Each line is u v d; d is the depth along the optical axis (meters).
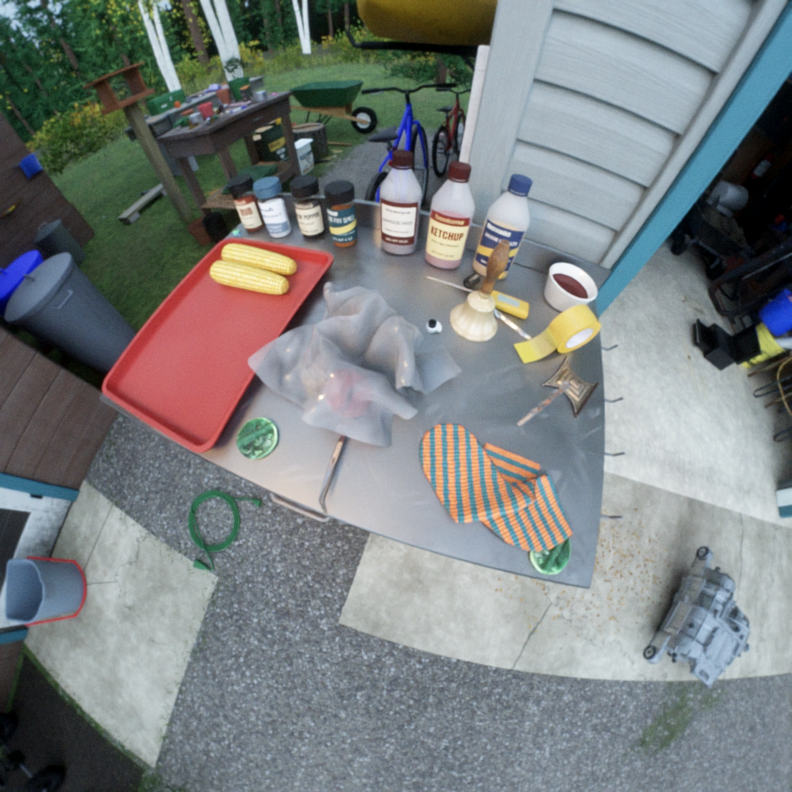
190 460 1.226
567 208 0.435
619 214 0.398
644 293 1.823
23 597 0.698
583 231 0.462
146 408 0.374
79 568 0.913
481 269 0.490
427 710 0.807
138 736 0.636
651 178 0.317
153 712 0.705
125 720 0.660
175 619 0.911
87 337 1.147
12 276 0.913
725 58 0.129
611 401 0.457
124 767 0.546
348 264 0.509
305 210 0.480
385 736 0.754
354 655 0.907
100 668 0.749
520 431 0.374
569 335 0.375
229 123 1.316
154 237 2.073
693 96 0.189
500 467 0.348
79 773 0.466
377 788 0.644
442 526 0.323
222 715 0.749
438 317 0.455
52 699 0.614
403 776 0.671
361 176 2.410
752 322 1.674
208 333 0.436
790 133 0.962
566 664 0.861
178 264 1.859
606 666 0.837
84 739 0.563
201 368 0.407
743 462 1.218
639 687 0.769
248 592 0.995
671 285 1.915
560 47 0.220
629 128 0.275
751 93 0.133
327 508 0.330
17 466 0.767
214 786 0.586
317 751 0.714
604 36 0.187
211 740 0.689
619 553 1.056
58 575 0.794
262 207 0.480
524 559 0.304
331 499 0.334
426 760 0.705
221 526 1.106
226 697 0.788
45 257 1.798
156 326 0.438
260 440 0.355
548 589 1.010
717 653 0.612
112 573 0.959
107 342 1.279
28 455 0.818
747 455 1.238
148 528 1.072
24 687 0.596
